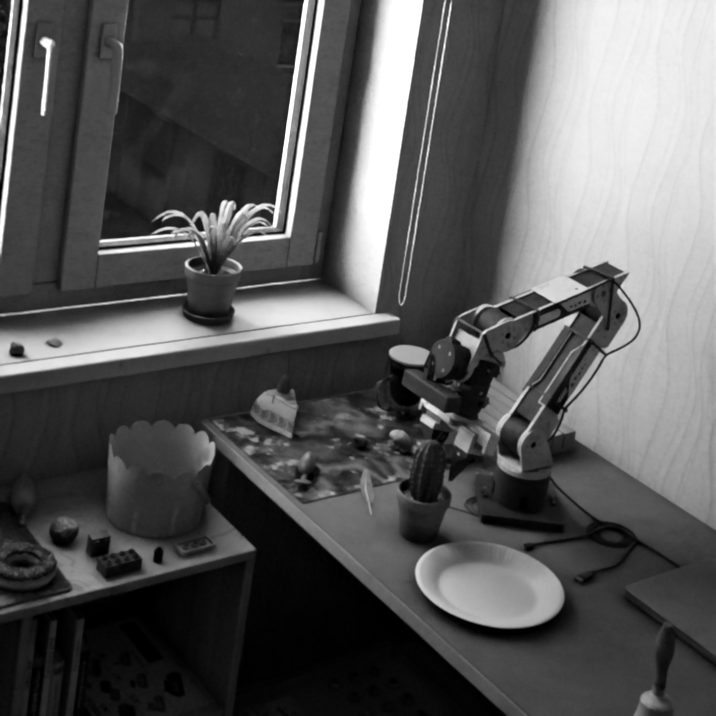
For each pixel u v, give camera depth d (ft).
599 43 8.824
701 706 6.287
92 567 7.264
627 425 8.570
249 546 7.688
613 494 8.170
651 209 8.451
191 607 8.114
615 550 7.537
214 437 8.191
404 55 9.232
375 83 9.480
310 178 9.584
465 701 8.968
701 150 8.155
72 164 8.489
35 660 7.125
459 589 6.924
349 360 9.388
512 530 7.581
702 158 8.148
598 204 8.802
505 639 6.569
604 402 8.727
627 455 8.565
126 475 7.576
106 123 8.528
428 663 9.305
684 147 8.257
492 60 9.586
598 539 7.602
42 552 7.138
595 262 8.813
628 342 7.742
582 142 8.925
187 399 8.637
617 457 8.631
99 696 7.746
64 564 7.252
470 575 7.066
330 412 8.669
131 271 8.869
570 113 9.016
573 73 9.002
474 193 9.749
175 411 8.602
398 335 9.614
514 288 9.404
